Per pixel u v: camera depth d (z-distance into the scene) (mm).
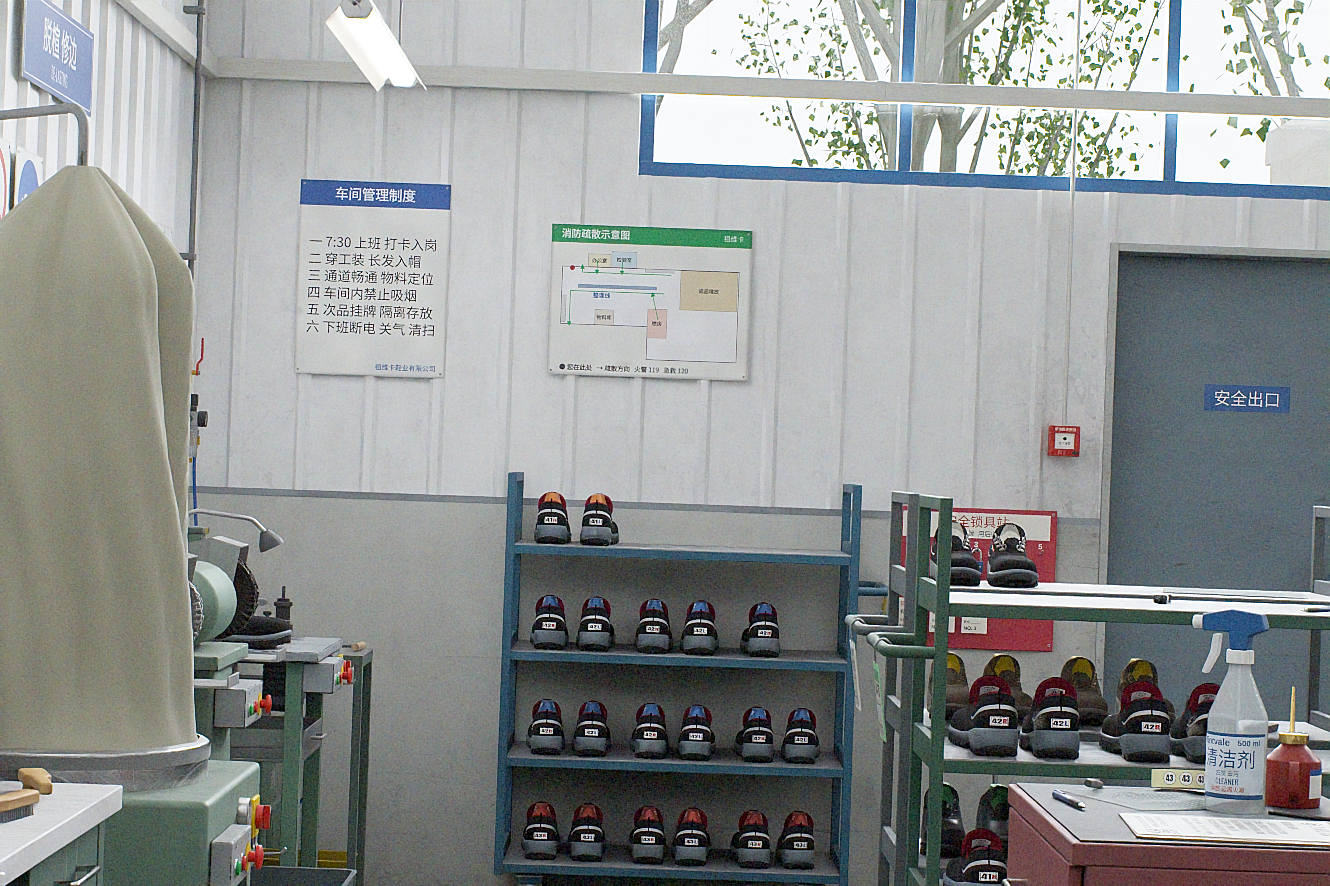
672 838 8019
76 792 3817
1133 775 5148
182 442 4444
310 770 6796
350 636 8017
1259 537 8132
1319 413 8134
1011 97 7988
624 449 8039
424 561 8018
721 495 8040
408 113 8040
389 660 8017
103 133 6585
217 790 4285
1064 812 3442
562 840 8018
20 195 5740
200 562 5591
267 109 8038
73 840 3682
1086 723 5946
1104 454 8021
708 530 8022
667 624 7637
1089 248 8046
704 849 7625
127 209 4395
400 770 8016
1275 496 8132
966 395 8032
